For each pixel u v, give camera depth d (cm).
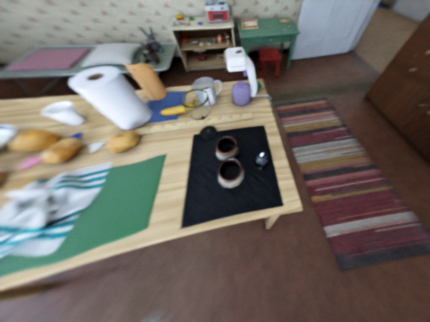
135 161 61.9
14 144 61.3
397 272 100.6
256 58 253.3
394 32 301.5
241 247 105.3
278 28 198.3
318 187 126.9
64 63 183.2
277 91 201.6
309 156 143.4
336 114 175.5
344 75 222.0
